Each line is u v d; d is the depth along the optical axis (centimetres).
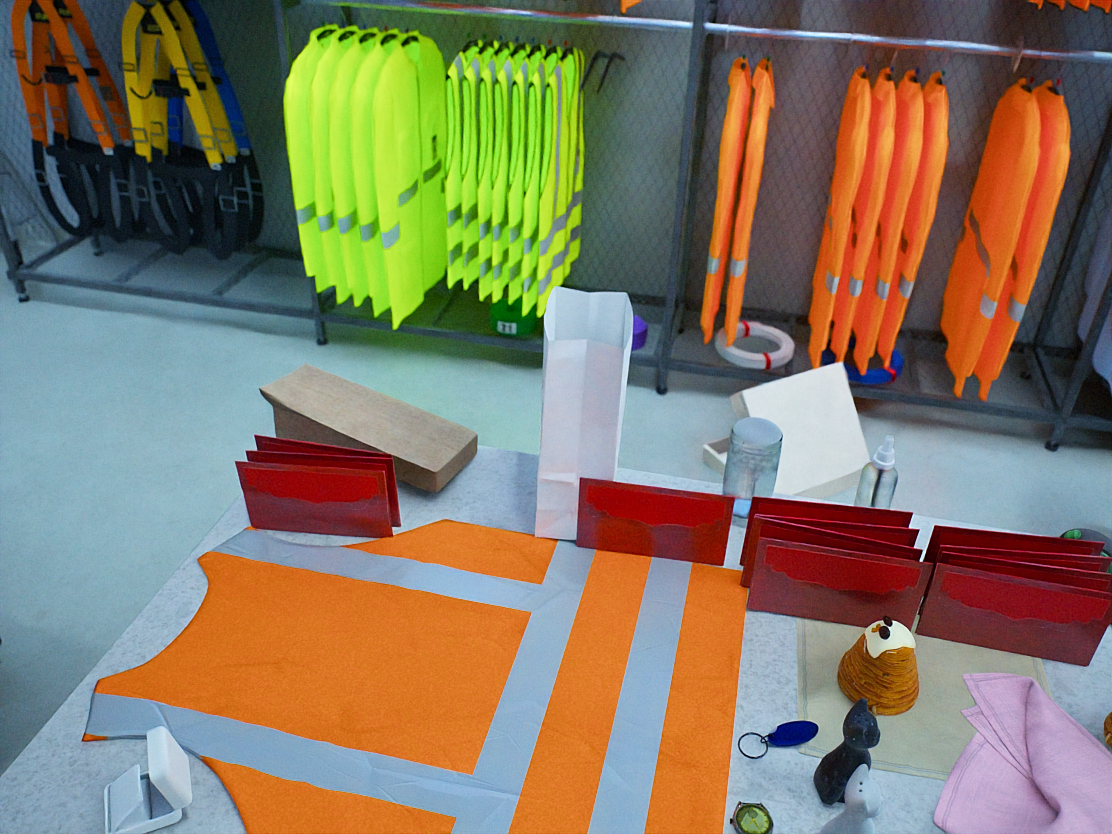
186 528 239.5
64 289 350.1
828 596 107.5
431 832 85.8
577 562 116.6
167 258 347.2
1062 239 291.7
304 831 85.5
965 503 256.5
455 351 318.9
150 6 286.1
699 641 106.1
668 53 289.5
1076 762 92.2
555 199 273.9
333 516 118.2
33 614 213.4
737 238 250.8
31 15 300.7
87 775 90.4
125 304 341.3
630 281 332.9
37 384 294.6
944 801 90.1
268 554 116.1
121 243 375.2
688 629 107.6
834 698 100.4
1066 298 298.3
